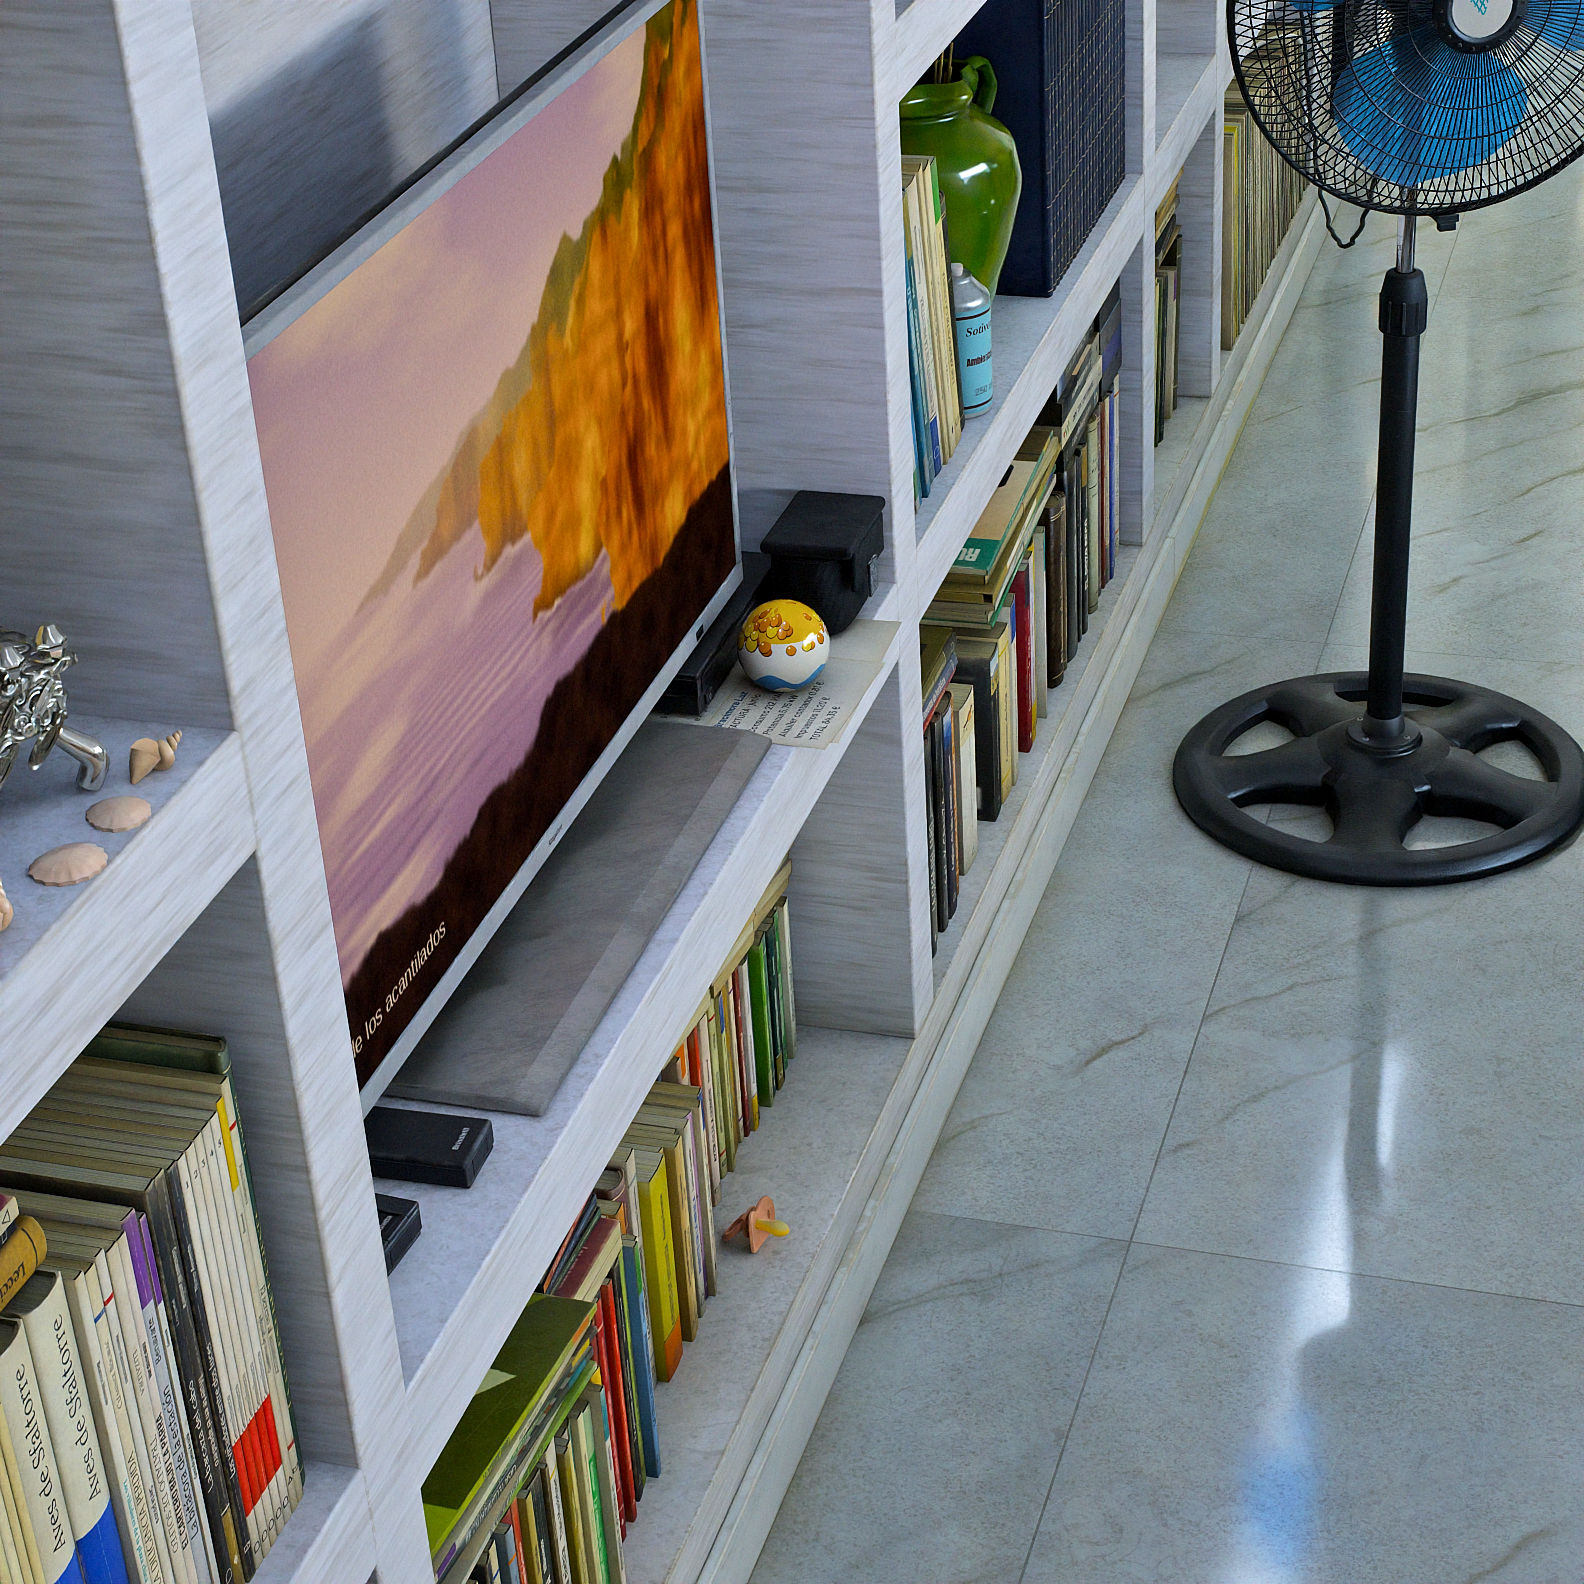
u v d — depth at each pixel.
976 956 3.026
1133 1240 2.742
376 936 1.861
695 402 2.341
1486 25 2.831
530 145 1.972
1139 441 3.632
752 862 2.257
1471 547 3.935
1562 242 4.882
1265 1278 2.685
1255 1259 2.709
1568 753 3.411
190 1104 1.505
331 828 1.783
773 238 2.456
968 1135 2.893
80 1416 1.403
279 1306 1.618
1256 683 3.647
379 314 1.776
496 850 2.037
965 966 2.983
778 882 2.713
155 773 1.401
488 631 1.985
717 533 2.426
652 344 2.234
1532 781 3.358
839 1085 2.759
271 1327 1.587
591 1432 2.095
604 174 2.105
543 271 2.015
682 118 2.248
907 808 2.694
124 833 1.354
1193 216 3.969
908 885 2.731
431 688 1.905
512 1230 1.850
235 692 1.425
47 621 1.345
